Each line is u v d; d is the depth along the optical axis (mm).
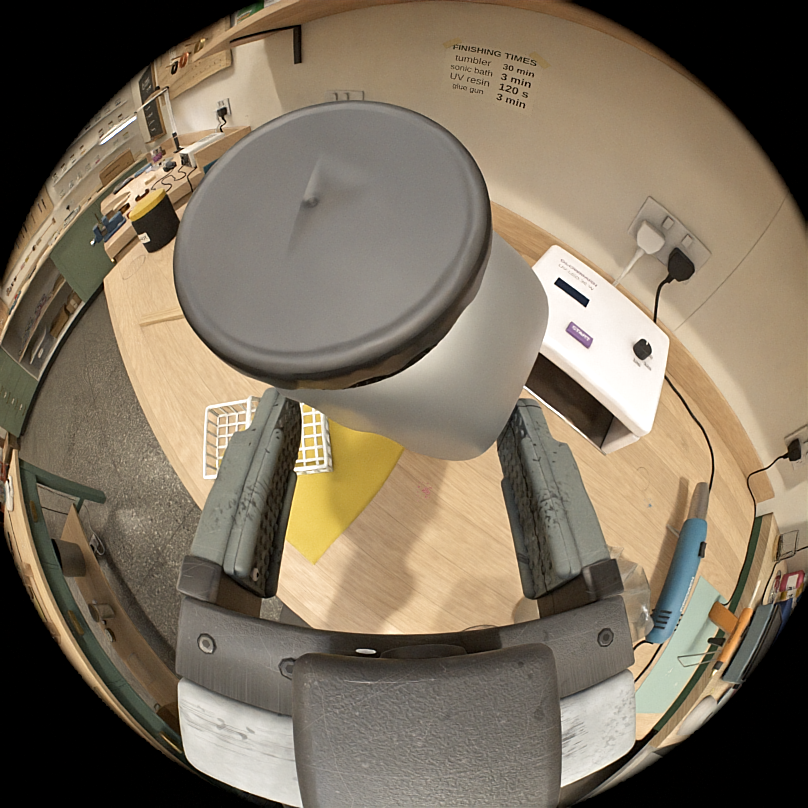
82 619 246
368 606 251
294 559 263
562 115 216
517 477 104
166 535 953
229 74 306
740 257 168
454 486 304
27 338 719
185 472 281
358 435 315
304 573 258
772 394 214
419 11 118
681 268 247
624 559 277
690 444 342
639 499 307
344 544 274
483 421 66
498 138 308
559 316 281
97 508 901
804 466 153
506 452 115
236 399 320
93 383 1168
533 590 77
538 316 66
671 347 354
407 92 297
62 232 646
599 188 277
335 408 58
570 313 285
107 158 697
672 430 348
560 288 297
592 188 285
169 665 651
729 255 184
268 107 426
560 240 386
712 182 133
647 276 324
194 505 1031
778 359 179
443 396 56
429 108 313
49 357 1075
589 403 346
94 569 605
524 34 114
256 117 473
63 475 892
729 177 102
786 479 213
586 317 286
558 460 88
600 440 328
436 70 236
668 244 254
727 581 244
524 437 99
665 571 267
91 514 874
